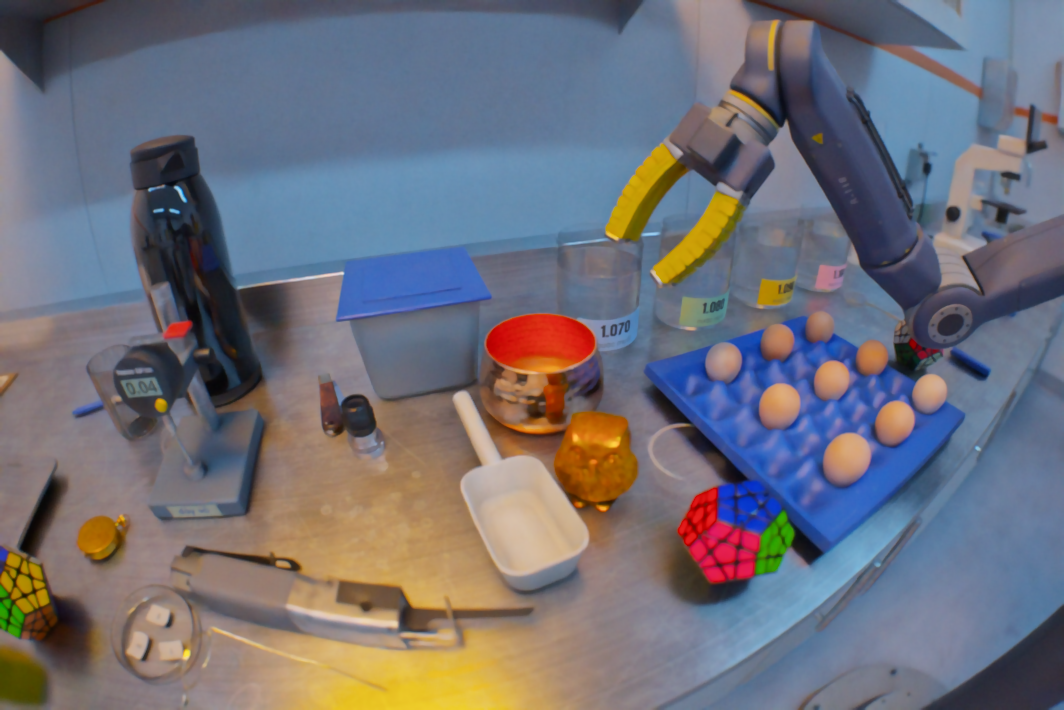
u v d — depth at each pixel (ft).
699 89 2.754
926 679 1.839
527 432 1.413
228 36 1.548
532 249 2.415
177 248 1.133
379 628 0.656
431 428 1.436
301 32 1.715
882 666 2.118
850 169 1.216
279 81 1.751
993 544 2.979
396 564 0.919
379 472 1.216
